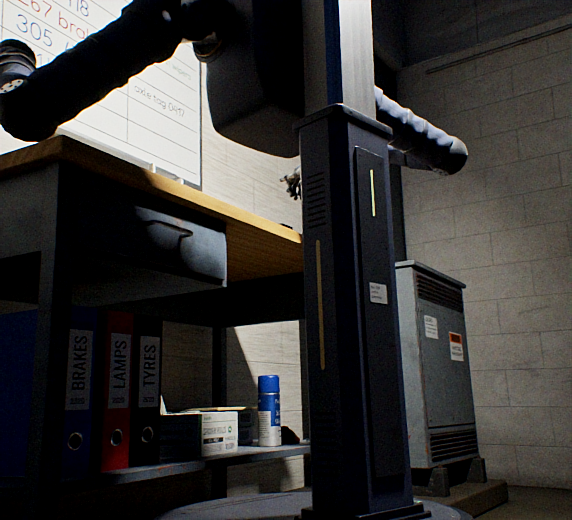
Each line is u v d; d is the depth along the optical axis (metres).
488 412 3.710
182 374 2.266
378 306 1.041
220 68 1.194
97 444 1.290
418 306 2.617
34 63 1.234
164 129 2.340
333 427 0.974
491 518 2.568
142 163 2.157
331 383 0.988
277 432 1.840
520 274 3.746
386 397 1.013
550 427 3.536
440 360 2.750
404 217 4.186
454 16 4.419
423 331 2.625
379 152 1.125
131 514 1.991
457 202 4.016
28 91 1.000
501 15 4.248
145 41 1.089
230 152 2.718
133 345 1.408
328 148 1.061
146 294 1.646
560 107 3.799
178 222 1.438
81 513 1.839
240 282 2.368
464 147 1.573
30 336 1.294
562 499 3.083
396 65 4.323
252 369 2.636
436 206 4.083
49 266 1.145
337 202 1.040
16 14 1.867
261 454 1.624
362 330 1.003
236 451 1.691
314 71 1.130
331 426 0.977
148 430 1.441
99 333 1.343
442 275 2.906
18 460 1.246
